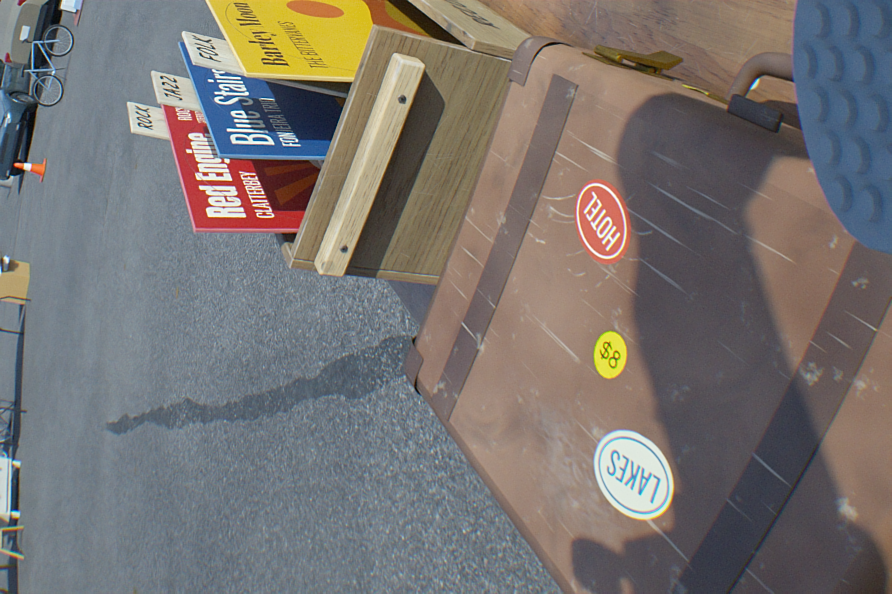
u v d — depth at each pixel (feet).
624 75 1.805
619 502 1.370
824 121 0.208
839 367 1.042
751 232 1.297
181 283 11.880
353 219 2.498
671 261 1.459
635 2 2.412
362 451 5.930
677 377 1.353
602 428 1.487
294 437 7.096
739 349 1.243
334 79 2.492
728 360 1.257
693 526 1.192
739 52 1.972
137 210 16.093
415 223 2.648
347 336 6.691
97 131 24.262
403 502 5.211
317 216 2.550
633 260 1.557
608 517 1.383
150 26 19.492
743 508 1.109
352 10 3.263
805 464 1.034
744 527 1.091
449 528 4.652
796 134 1.537
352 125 2.482
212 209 2.684
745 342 1.236
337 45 2.799
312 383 7.061
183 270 11.939
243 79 3.125
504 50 2.532
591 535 1.405
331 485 6.213
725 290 1.314
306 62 2.586
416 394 5.487
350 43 2.841
